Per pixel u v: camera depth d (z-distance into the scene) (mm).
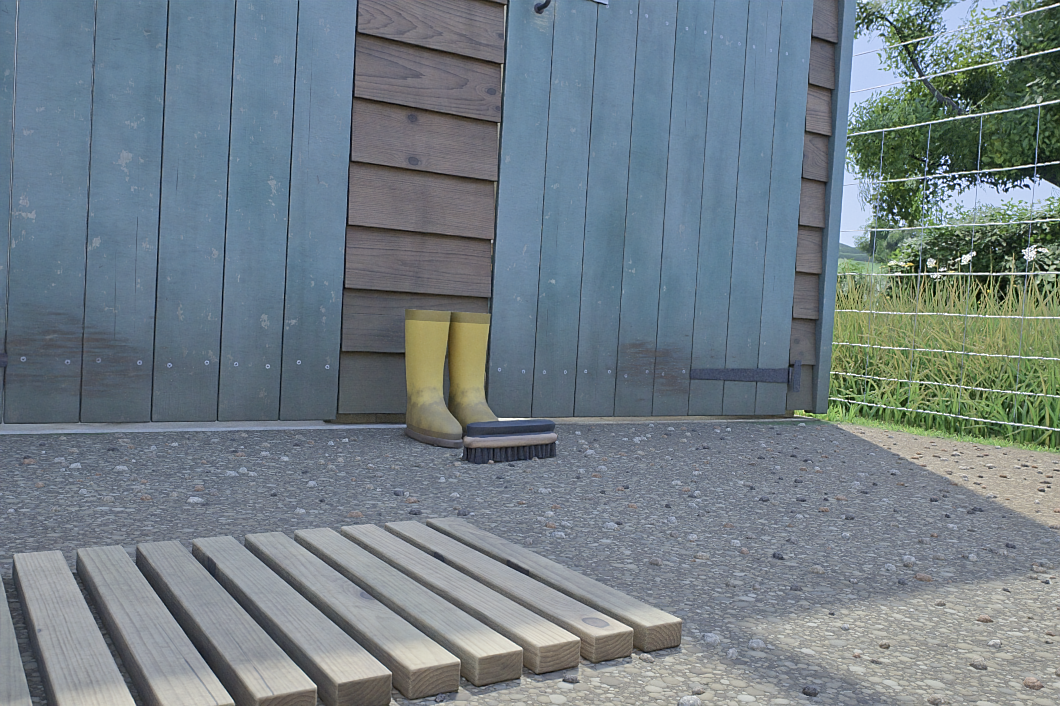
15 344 1565
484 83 2008
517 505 1228
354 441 1714
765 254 2470
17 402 1574
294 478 1325
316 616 687
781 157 2475
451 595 762
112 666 574
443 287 1980
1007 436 2423
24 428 1610
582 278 2166
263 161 1763
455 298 2009
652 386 2295
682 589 885
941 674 702
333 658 608
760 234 2454
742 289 2432
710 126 2340
